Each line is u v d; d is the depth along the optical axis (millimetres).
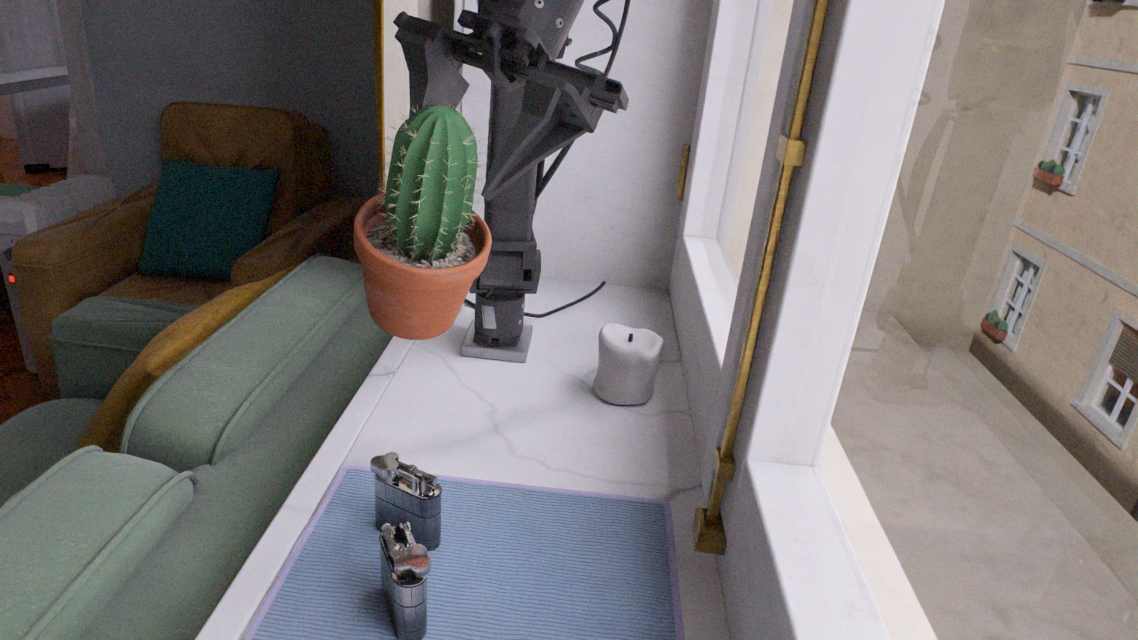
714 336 689
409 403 765
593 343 938
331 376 956
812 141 422
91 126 2365
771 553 419
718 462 534
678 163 1052
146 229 2109
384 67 965
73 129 3977
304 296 1081
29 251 1751
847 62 394
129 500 642
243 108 2086
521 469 677
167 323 1418
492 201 773
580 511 623
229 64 2277
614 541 592
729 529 528
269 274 1739
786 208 465
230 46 2254
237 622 487
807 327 461
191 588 608
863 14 384
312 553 549
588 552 578
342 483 629
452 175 423
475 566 553
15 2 2373
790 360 472
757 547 448
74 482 641
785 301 455
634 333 818
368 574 535
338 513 593
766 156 489
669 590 547
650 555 581
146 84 2319
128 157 2426
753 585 447
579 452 710
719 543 557
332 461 662
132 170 2444
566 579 549
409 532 492
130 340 1414
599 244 1112
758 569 440
